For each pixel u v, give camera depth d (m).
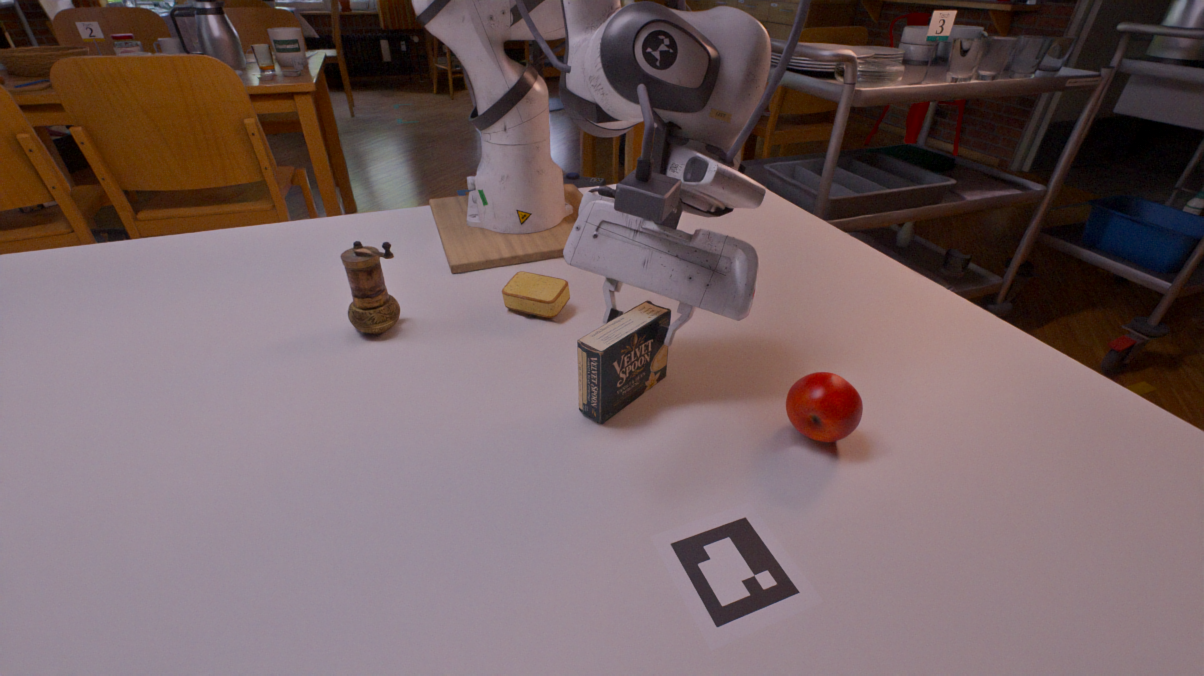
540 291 0.709
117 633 0.379
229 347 0.658
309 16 5.398
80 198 1.704
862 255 0.895
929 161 1.732
